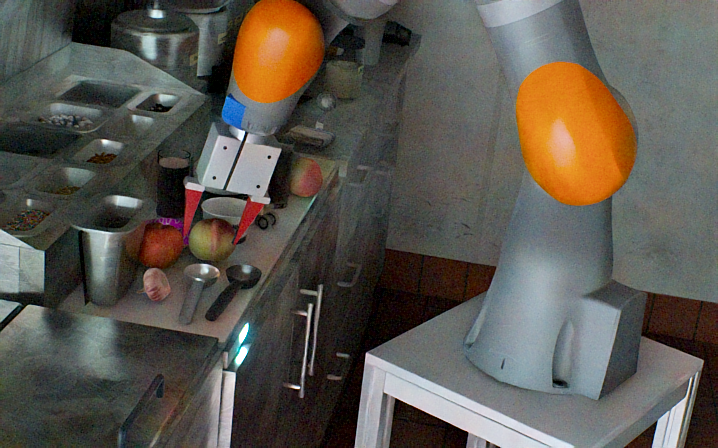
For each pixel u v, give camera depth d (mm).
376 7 1803
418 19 4124
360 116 3208
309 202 2614
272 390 2389
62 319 1971
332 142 2990
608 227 1907
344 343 3489
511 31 1756
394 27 3995
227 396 2036
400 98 4193
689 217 4211
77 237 2133
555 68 1740
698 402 3947
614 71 4080
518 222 1910
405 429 3604
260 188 1988
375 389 1948
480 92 4176
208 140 1959
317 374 2976
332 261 2919
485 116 4202
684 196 4188
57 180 2327
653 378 1966
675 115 4099
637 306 1882
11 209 2143
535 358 1878
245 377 2103
